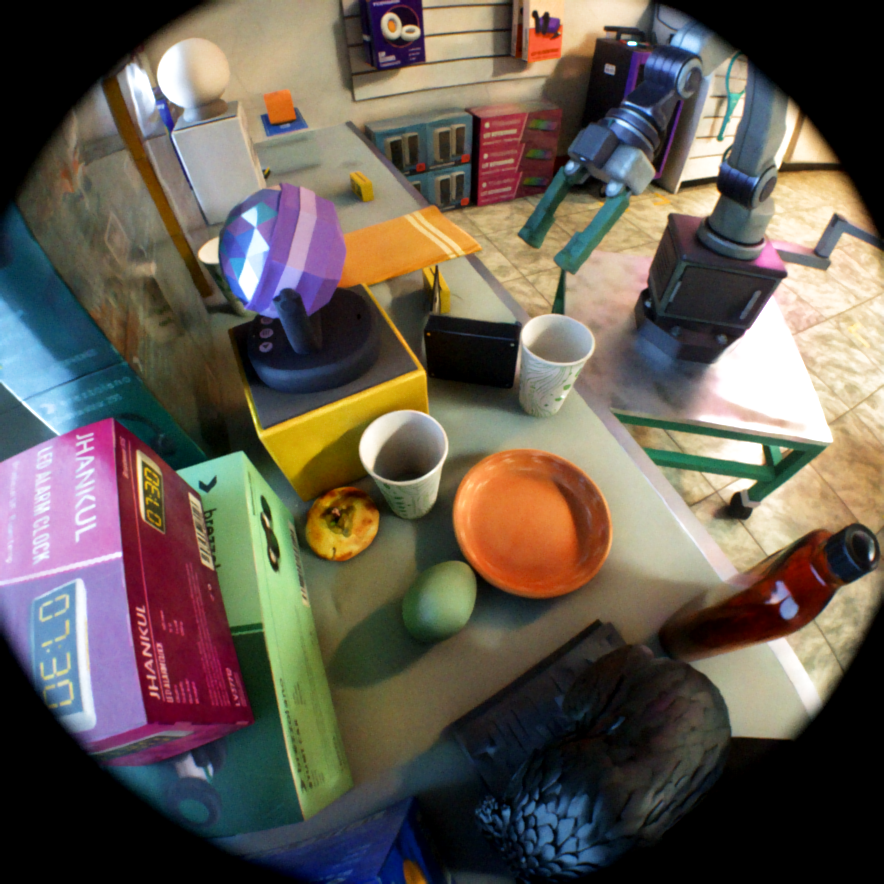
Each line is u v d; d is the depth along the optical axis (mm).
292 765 215
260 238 275
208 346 583
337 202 866
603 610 386
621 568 408
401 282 691
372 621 388
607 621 380
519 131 1697
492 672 359
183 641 194
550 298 1505
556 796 152
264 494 366
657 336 844
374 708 344
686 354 823
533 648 369
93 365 284
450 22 1399
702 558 409
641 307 878
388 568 417
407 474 472
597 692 216
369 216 824
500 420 520
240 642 253
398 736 331
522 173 1861
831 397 1205
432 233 769
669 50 348
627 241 1721
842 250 1731
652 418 770
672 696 192
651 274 873
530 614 387
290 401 368
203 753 215
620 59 1463
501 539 421
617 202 402
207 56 613
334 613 393
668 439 1138
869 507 979
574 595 395
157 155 557
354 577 413
